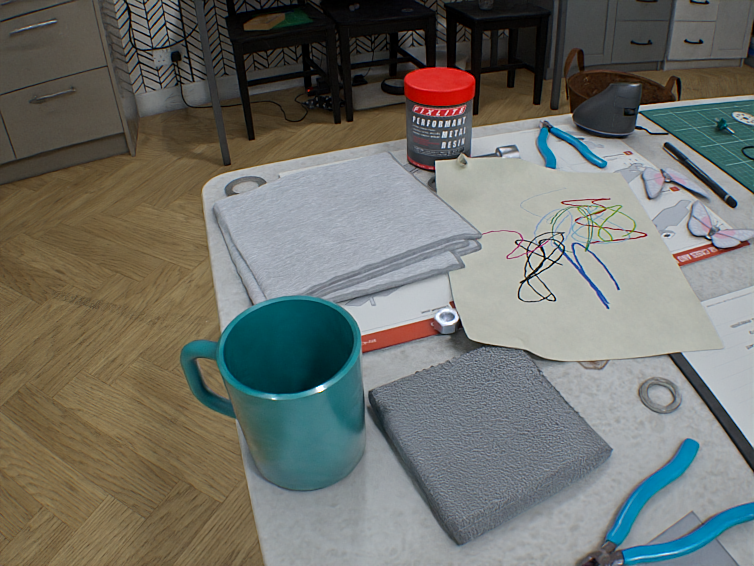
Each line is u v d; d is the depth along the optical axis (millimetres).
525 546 312
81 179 2299
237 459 1228
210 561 1039
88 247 1898
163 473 1202
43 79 2091
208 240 571
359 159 647
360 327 459
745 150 671
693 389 389
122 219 2023
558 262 507
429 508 337
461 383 397
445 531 324
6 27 1915
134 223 1995
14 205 2182
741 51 3047
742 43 3021
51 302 1678
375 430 385
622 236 534
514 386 392
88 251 1879
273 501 346
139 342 1526
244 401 299
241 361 347
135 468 1212
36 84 2101
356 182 607
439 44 2999
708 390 382
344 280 489
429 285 494
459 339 447
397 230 535
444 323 441
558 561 302
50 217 2078
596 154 665
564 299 469
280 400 289
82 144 2367
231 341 332
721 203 578
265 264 508
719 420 362
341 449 333
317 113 2627
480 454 353
